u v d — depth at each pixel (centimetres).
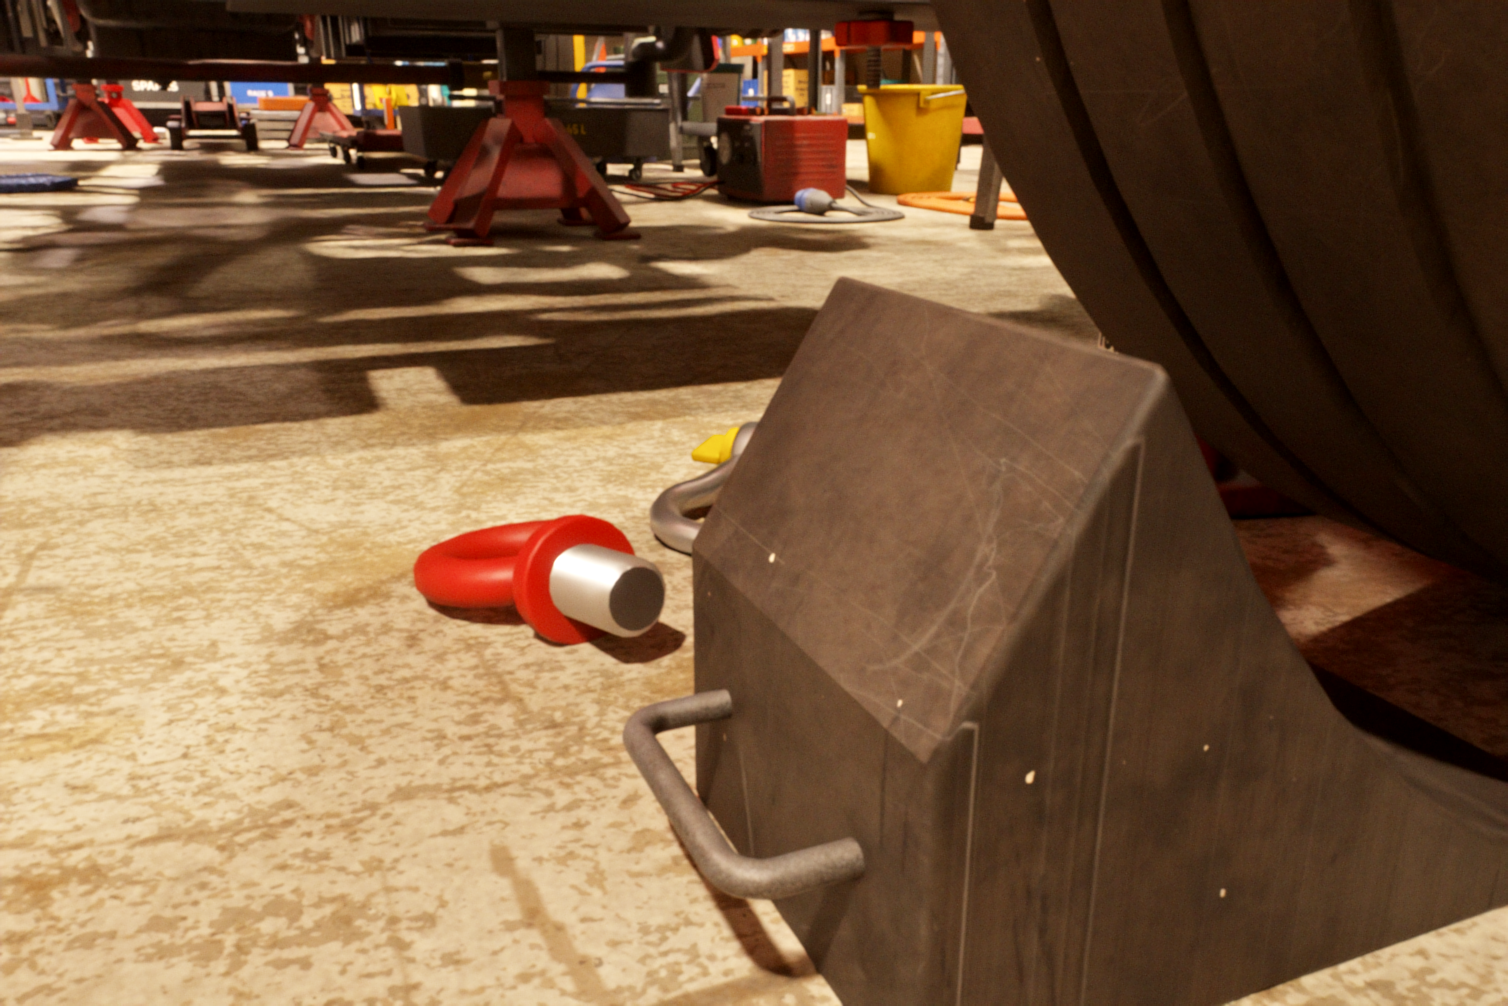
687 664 53.7
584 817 42.3
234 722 48.8
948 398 31.7
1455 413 35.4
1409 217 30.7
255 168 411.8
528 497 76.1
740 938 36.3
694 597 40.6
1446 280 31.8
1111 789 29.1
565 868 39.5
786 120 273.4
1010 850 28.3
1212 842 31.2
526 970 35.0
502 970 35.0
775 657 34.5
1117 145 38.5
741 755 38.2
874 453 33.5
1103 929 30.5
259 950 35.9
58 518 72.2
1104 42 35.8
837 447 35.2
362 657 54.4
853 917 31.7
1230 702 29.8
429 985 34.4
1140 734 28.9
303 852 40.4
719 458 76.4
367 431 91.1
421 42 338.8
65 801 43.5
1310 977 34.9
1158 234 40.1
